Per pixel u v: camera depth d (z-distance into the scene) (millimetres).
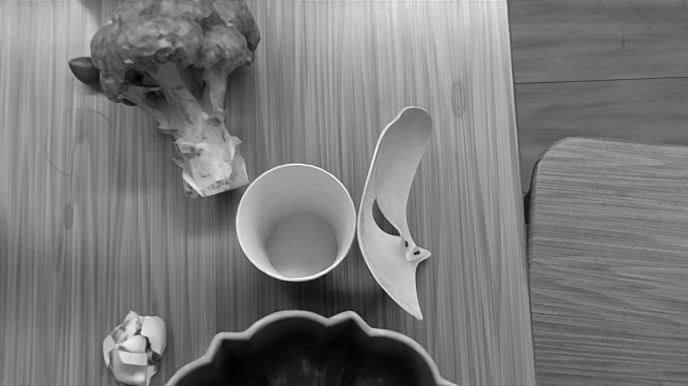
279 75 954
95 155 940
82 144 942
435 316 906
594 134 1717
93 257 920
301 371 891
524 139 1717
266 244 913
